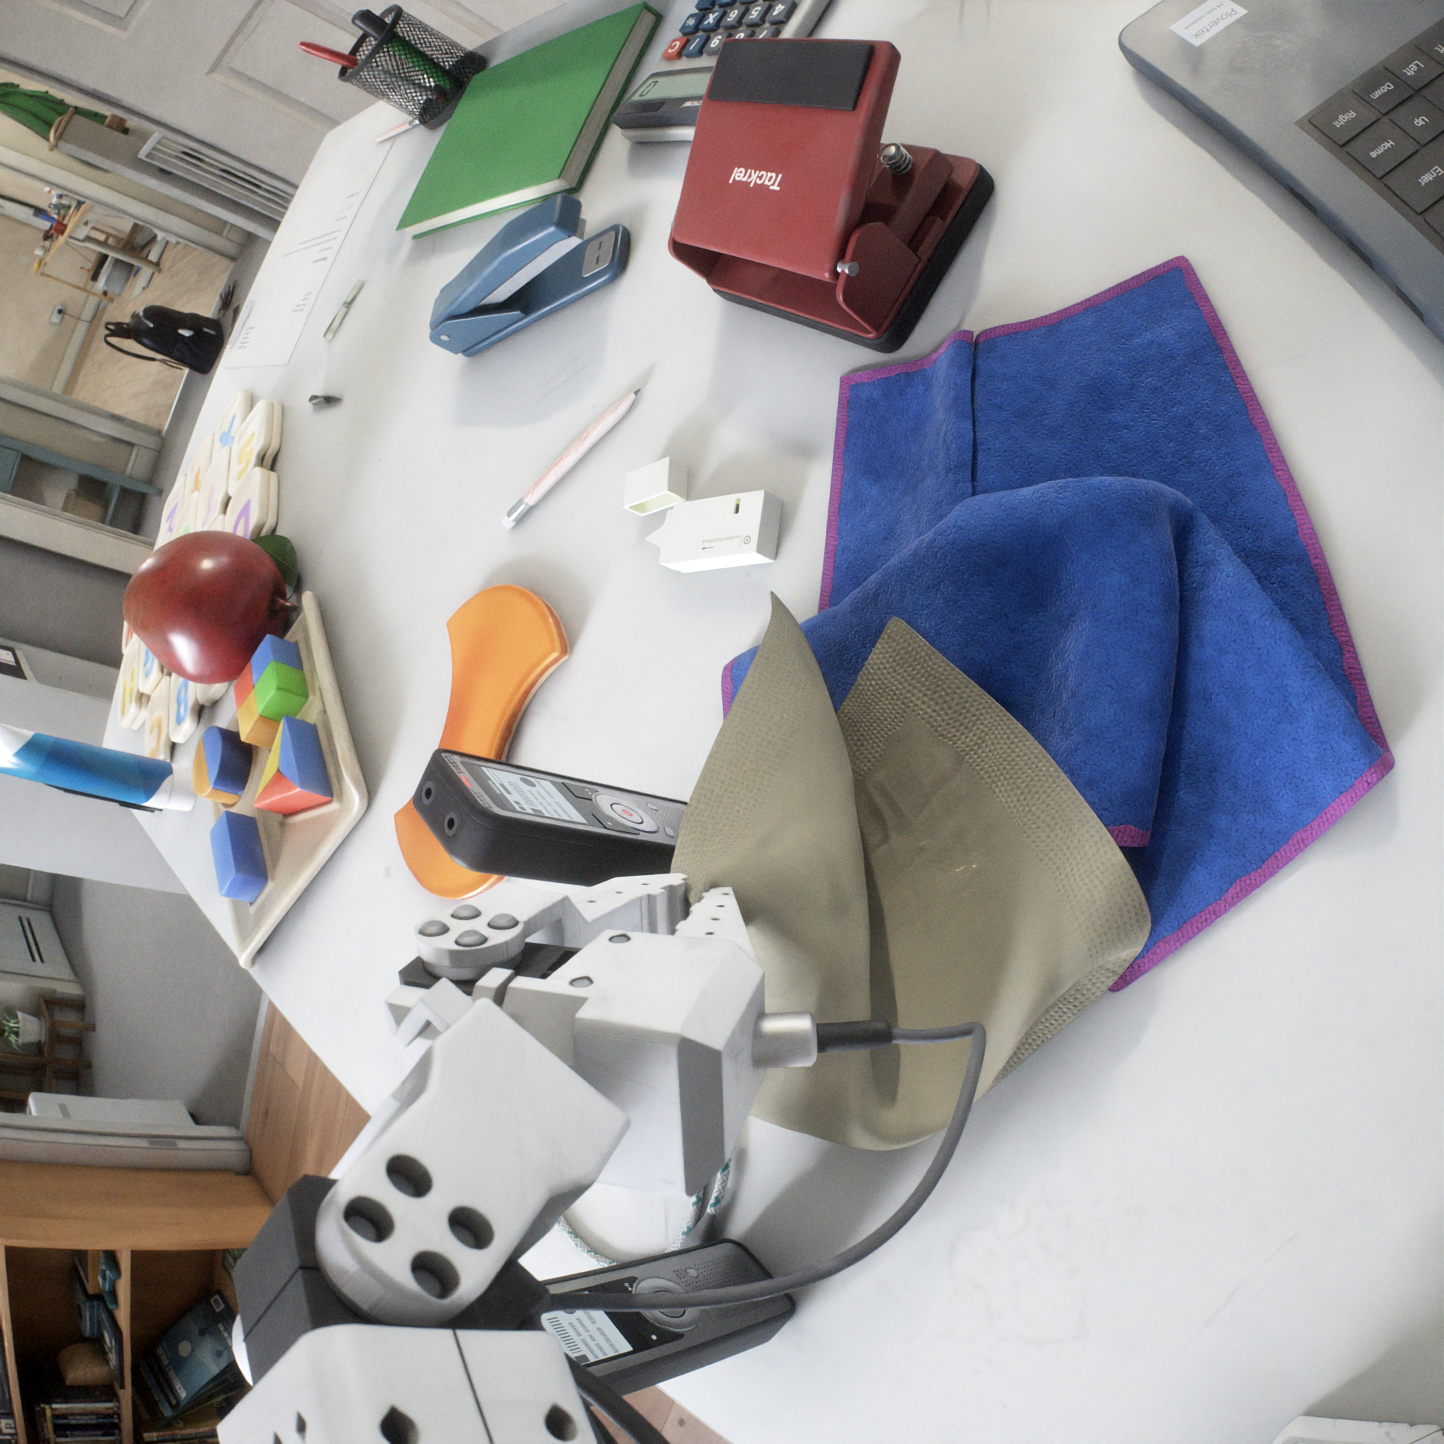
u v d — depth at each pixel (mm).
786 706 302
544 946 205
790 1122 282
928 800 316
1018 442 318
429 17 1523
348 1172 107
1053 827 275
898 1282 292
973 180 345
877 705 327
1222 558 267
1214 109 279
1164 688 266
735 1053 176
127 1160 1811
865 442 368
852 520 365
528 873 292
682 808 373
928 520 332
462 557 528
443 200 627
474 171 608
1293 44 259
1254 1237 227
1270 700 251
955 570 300
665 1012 169
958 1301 278
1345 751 233
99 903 3133
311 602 607
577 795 326
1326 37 250
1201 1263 234
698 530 400
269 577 621
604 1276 283
